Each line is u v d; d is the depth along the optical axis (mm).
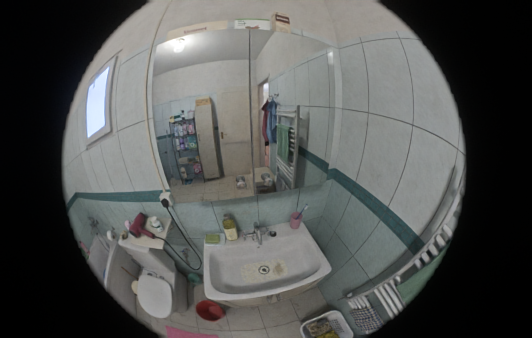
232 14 292
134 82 309
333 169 780
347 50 411
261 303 672
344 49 426
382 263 324
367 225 504
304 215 888
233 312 637
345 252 641
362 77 414
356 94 495
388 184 396
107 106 266
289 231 781
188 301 636
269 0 260
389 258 294
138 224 461
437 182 133
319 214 936
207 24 229
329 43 442
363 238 515
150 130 443
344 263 624
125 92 306
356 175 604
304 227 801
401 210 308
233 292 469
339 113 634
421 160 218
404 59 134
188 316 436
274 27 318
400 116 288
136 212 566
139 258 518
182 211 648
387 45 169
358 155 577
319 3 265
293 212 808
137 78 307
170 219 626
